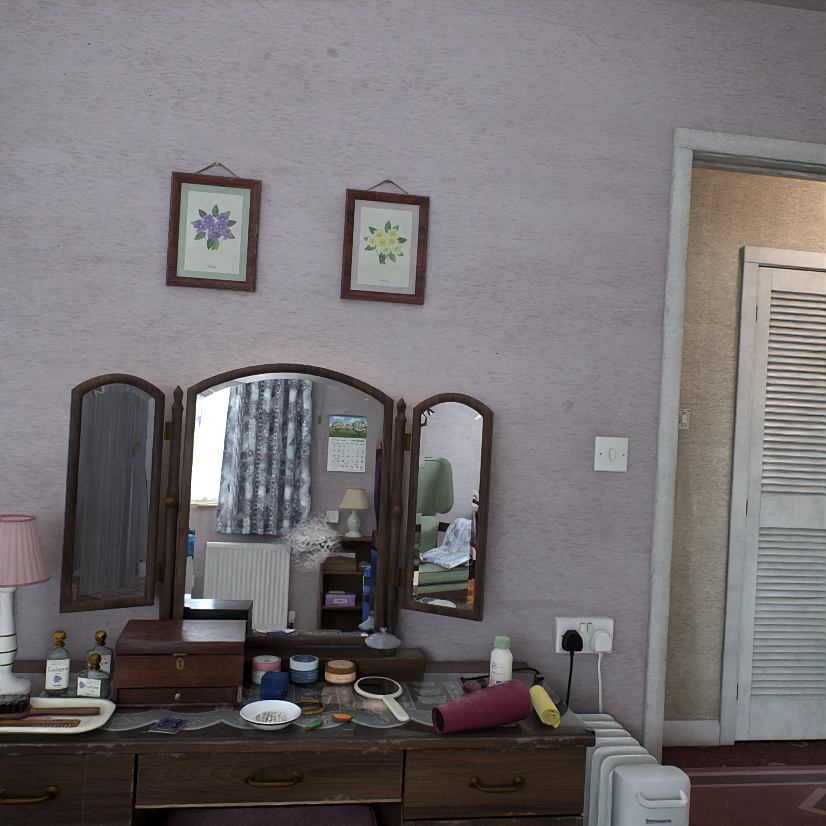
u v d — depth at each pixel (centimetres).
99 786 137.0
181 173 181.4
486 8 194.6
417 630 192.2
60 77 178.9
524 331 196.3
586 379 198.9
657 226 201.9
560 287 197.8
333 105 188.7
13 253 177.4
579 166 198.5
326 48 188.4
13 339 177.4
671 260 201.0
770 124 206.8
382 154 190.6
